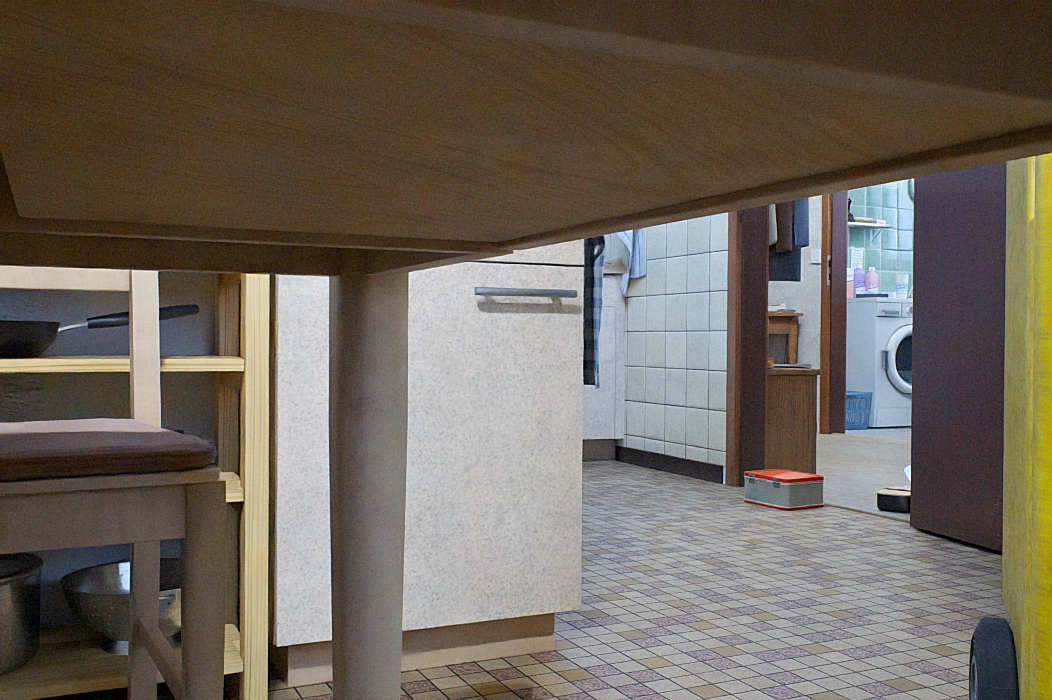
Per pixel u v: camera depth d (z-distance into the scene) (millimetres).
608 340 4552
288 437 1552
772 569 2460
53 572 1646
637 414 4496
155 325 1305
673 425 4236
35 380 1630
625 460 4574
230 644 1534
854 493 3705
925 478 2923
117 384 1683
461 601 1679
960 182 2784
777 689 1612
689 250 4131
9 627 1383
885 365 6428
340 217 489
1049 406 847
